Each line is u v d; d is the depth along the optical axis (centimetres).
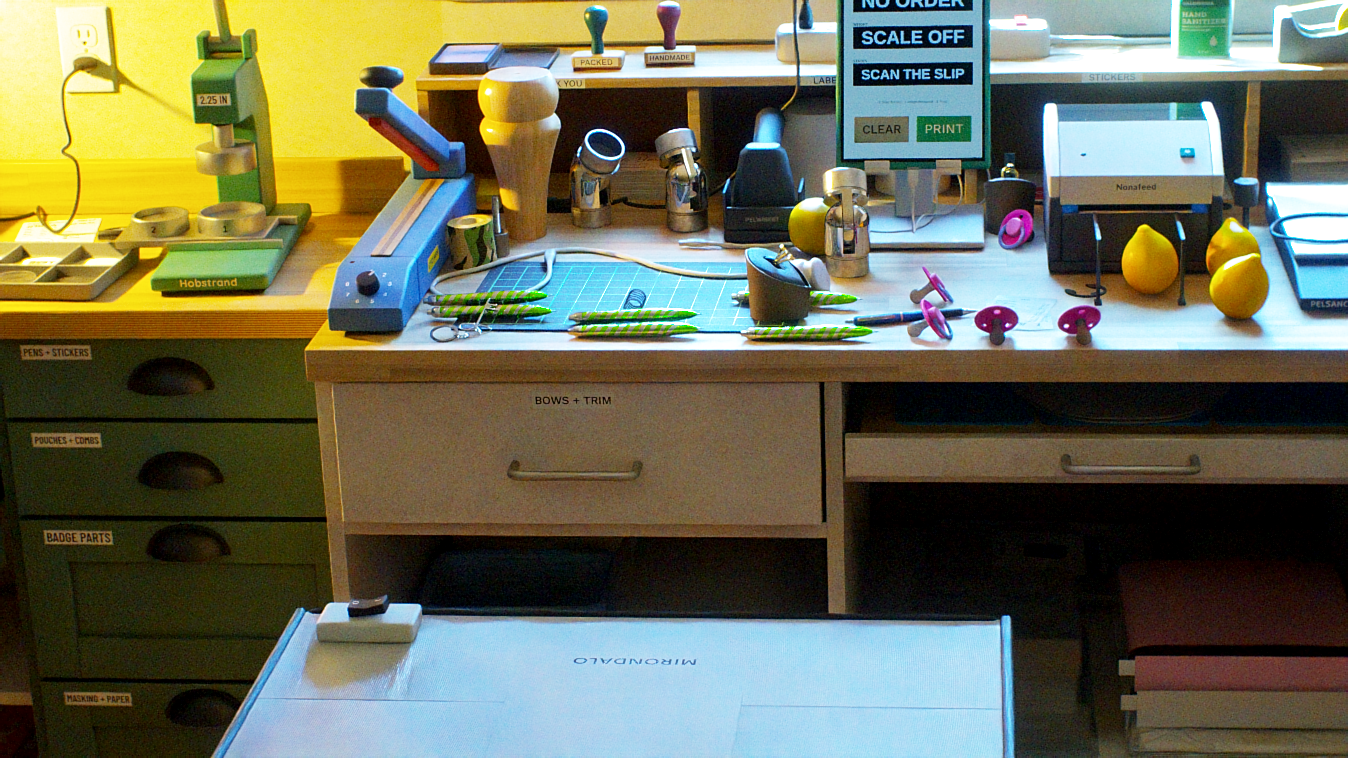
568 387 269.5
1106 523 337.3
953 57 296.2
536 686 139.2
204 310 301.0
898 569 330.7
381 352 269.1
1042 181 320.3
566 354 267.0
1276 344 260.2
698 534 275.4
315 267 315.0
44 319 303.4
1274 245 291.9
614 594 310.1
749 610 325.5
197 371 306.3
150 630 319.8
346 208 337.5
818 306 277.2
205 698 320.0
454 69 315.1
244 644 318.2
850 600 288.7
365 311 272.6
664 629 145.4
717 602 328.2
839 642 143.0
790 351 264.4
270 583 316.0
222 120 311.0
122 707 323.0
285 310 299.9
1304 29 308.1
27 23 337.6
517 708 135.9
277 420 308.8
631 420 270.0
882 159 296.6
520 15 328.9
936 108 296.2
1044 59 311.7
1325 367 259.0
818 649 142.2
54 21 337.2
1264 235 295.7
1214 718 282.8
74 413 310.3
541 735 133.0
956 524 337.7
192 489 312.0
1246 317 266.7
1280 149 322.1
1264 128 321.4
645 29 327.7
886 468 268.8
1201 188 279.2
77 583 318.7
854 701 136.2
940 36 296.4
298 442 308.5
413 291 277.8
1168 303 273.8
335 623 144.9
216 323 301.2
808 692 137.3
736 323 271.9
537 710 135.6
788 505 271.3
